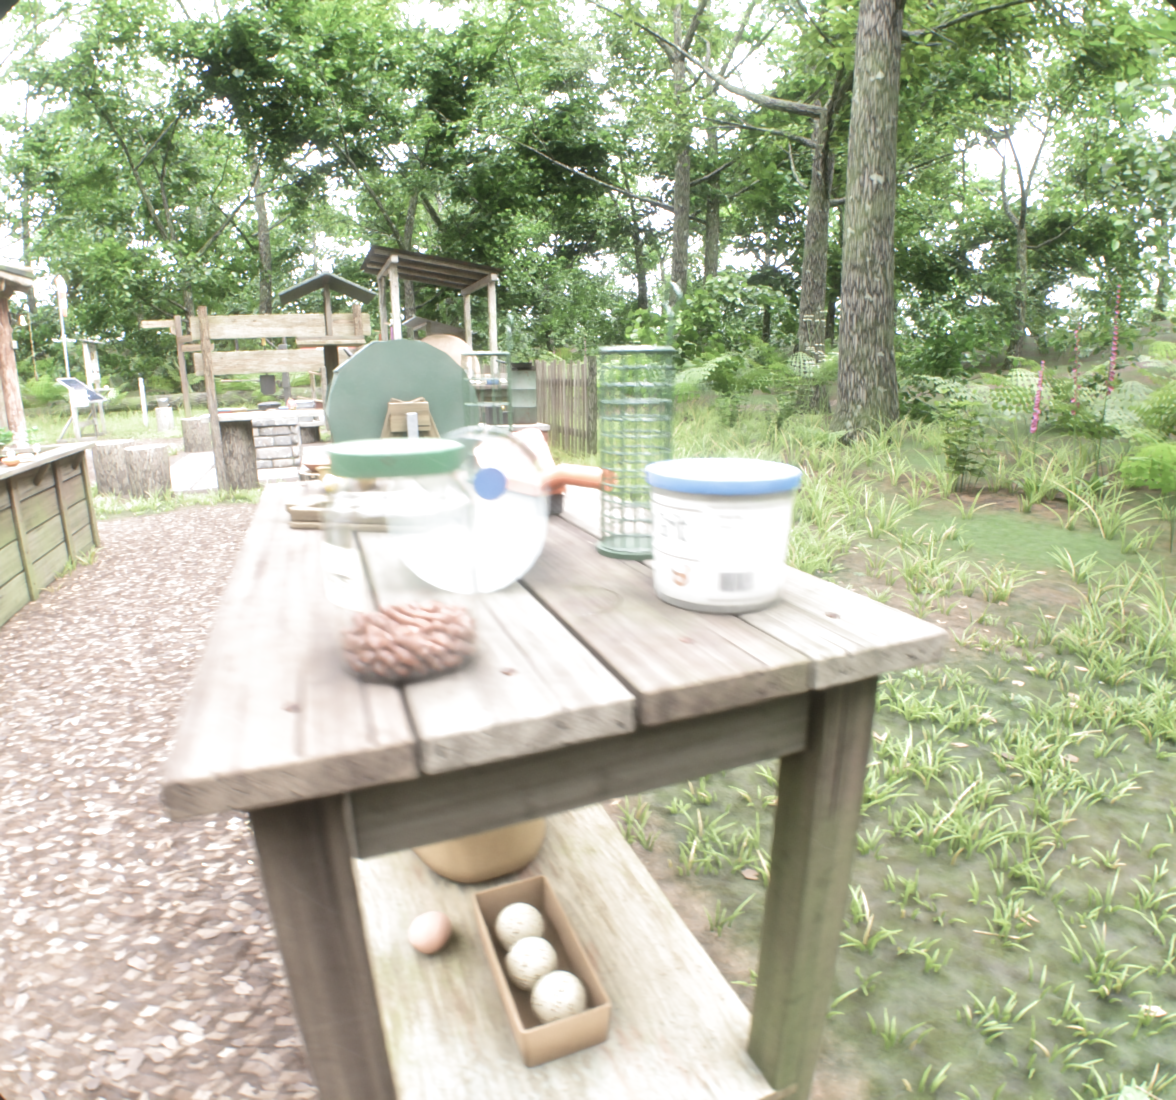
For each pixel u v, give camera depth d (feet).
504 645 1.445
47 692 6.408
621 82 84.417
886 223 22.074
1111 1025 2.849
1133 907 3.585
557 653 1.401
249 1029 3.002
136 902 3.760
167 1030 2.945
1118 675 6.405
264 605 1.701
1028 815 4.529
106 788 4.879
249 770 0.994
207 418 16.721
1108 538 11.725
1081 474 16.423
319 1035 1.261
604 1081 1.952
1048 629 7.919
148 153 49.994
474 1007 2.218
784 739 1.588
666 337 34.966
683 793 4.947
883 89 20.813
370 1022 1.297
